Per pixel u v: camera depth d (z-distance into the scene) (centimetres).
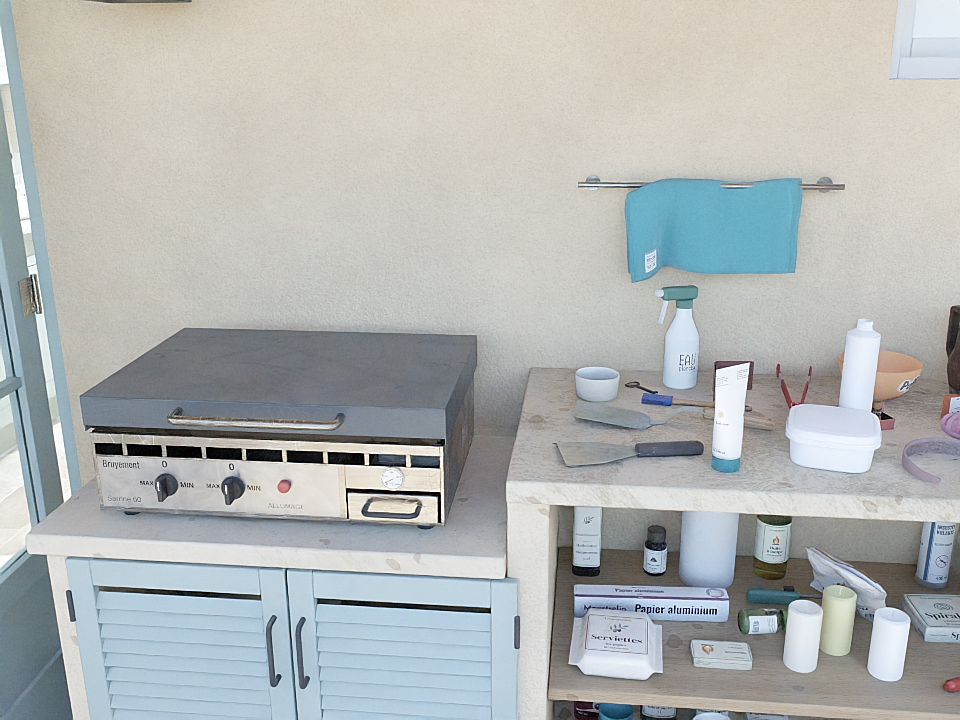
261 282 209.5
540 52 188.4
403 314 208.2
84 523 168.7
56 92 201.6
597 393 185.3
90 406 162.4
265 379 169.9
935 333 196.7
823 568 183.0
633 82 188.2
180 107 199.7
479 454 197.4
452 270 203.9
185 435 163.0
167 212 207.0
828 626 178.7
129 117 201.5
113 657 172.5
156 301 213.7
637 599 190.0
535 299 203.9
